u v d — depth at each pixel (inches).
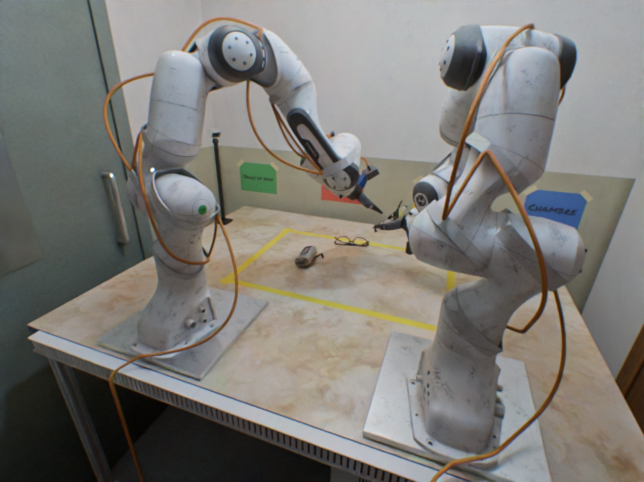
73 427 48.09
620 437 24.87
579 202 52.77
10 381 39.45
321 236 57.42
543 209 54.79
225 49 25.79
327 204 66.97
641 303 43.71
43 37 37.35
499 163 19.74
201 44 27.78
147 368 30.38
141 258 55.17
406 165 59.19
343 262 49.08
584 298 57.95
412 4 50.10
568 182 52.23
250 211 68.21
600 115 47.88
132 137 49.76
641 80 45.06
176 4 55.10
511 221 20.46
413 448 23.35
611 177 50.19
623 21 43.46
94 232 46.68
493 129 20.09
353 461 23.56
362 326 36.03
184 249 30.29
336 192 41.63
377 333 35.05
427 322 36.82
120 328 34.18
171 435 53.08
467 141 21.45
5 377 38.89
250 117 28.75
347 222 63.56
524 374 29.52
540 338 34.72
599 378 29.98
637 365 41.32
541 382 29.49
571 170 51.54
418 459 23.20
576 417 26.36
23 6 35.19
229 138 68.51
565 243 19.24
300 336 34.43
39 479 44.48
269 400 27.37
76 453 49.16
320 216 68.49
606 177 50.39
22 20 35.30
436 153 56.89
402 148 58.36
